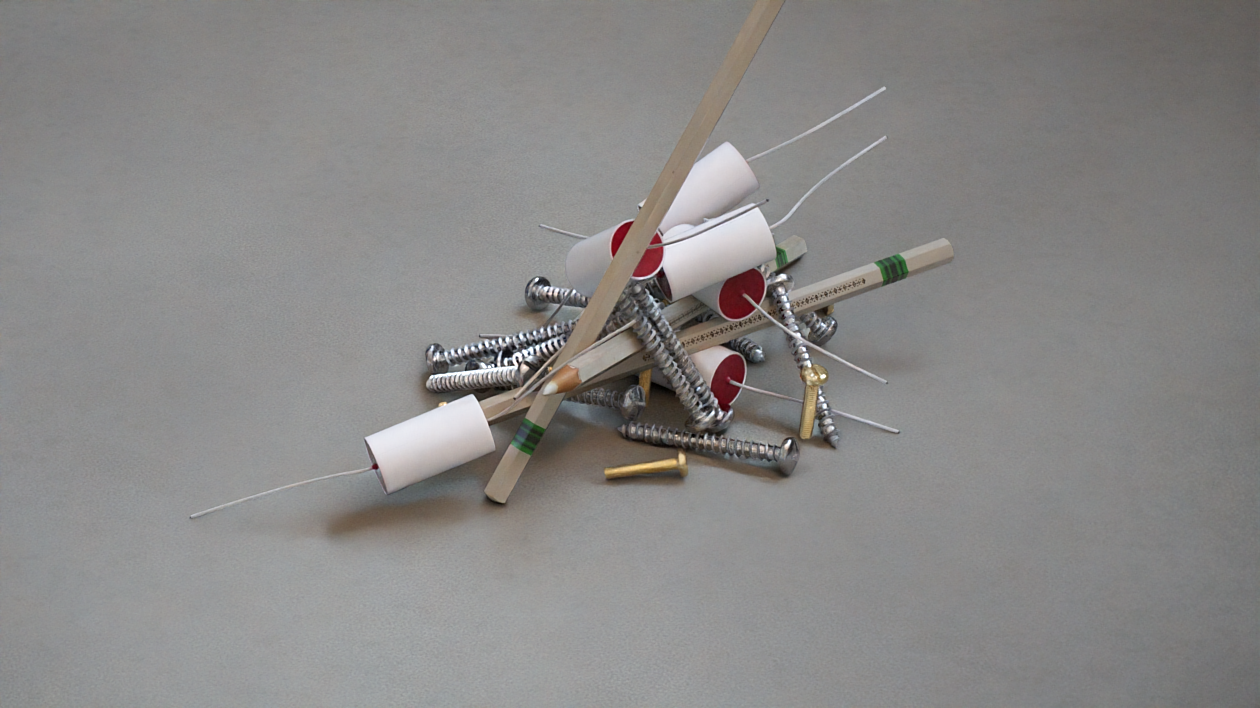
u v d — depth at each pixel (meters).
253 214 1.165
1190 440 1.022
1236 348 1.064
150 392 1.073
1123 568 0.969
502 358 1.052
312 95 1.237
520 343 1.055
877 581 0.969
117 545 1.003
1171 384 1.048
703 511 1.003
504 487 1.007
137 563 0.994
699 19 1.274
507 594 0.973
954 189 1.157
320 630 0.962
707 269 1.021
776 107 1.212
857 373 1.062
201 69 1.259
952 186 1.158
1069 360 1.062
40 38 1.287
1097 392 1.046
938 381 1.056
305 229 1.155
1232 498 0.995
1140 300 1.090
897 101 1.212
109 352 1.094
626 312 1.012
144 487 1.028
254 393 1.069
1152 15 1.259
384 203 1.167
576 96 1.227
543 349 1.043
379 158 1.195
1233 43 1.237
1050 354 1.066
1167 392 1.044
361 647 0.955
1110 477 1.007
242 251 1.145
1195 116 1.192
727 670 0.938
